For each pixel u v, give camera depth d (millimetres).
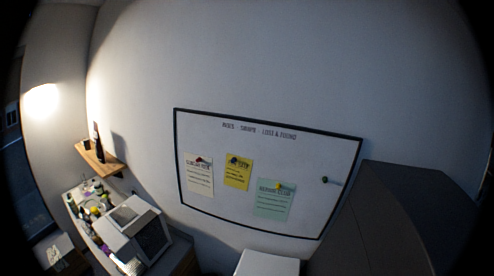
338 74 432
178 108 607
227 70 532
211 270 963
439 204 134
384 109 405
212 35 513
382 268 141
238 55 508
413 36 278
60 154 698
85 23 642
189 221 809
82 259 493
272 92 509
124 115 767
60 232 450
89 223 563
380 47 356
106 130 897
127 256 410
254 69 506
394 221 186
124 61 680
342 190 498
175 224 874
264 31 463
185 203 749
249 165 578
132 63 661
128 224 535
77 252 476
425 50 267
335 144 475
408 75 338
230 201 651
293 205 571
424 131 351
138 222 569
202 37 525
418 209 156
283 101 506
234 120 554
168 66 597
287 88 492
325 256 444
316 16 400
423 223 116
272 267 573
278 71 486
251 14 457
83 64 835
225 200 658
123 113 767
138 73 660
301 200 556
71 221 676
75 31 568
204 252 881
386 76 376
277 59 477
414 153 385
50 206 430
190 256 836
